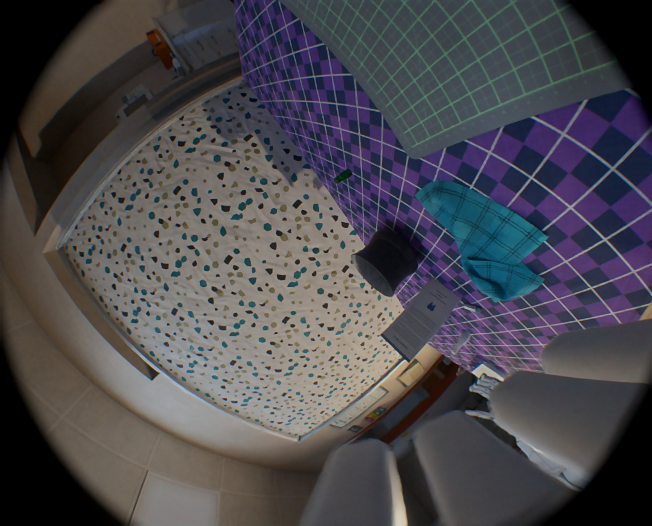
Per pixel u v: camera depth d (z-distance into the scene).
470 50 0.073
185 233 0.440
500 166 0.134
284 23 0.159
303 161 0.551
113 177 0.300
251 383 0.570
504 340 0.281
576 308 0.106
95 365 0.384
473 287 0.299
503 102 0.087
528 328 0.203
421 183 0.259
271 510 0.513
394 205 0.363
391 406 1.324
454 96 0.120
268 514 0.469
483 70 0.079
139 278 0.384
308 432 0.715
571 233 0.092
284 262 0.573
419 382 1.394
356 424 1.184
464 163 0.172
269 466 0.915
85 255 0.277
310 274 0.611
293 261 0.584
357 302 0.696
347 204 0.550
